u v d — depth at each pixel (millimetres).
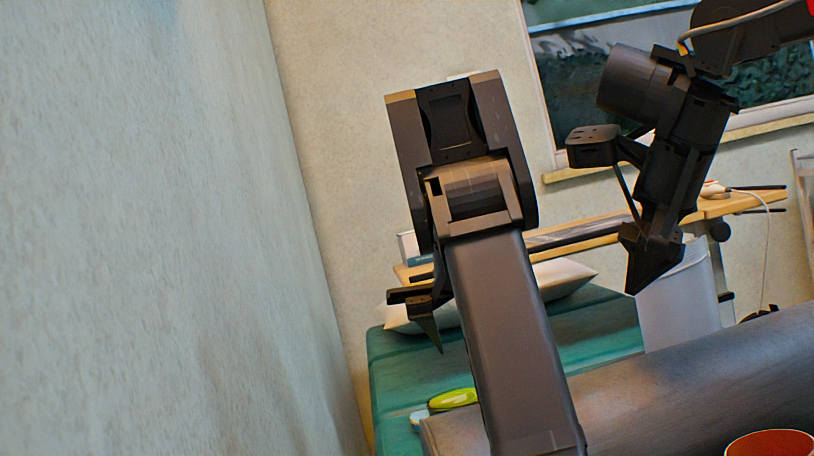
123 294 388
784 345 640
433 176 486
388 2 2203
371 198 2229
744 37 545
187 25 773
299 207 1819
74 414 287
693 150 585
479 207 475
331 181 2219
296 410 935
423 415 1091
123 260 401
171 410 422
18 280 266
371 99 2214
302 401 1014
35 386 259
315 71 2200
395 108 501
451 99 515
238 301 724
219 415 534
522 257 450
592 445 600
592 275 1762
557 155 2430
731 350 647
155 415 391
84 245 346
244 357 685
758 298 2322
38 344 270
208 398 515
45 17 348
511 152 482
